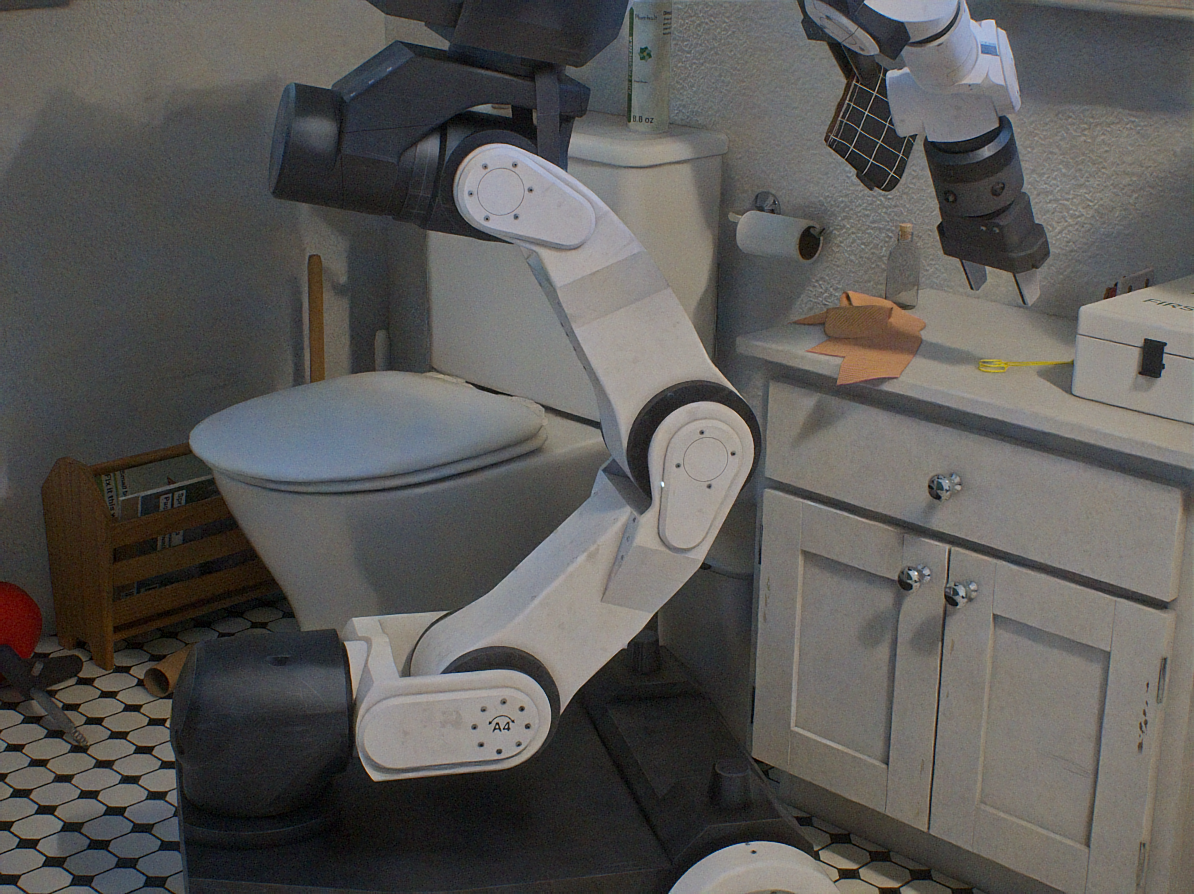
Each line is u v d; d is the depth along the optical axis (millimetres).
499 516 2618
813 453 2272
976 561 2141
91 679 2863
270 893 2006
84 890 2312
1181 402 1997
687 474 2060
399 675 2247
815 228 2577
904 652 2237
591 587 2125
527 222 1953
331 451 2488
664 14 2627
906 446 2176
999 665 2158
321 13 3103
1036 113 2389
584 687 2427
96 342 2951
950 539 2184
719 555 2583
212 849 2066
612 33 1931
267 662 2080
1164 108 2270
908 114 1940
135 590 2917
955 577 2165
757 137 2700
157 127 2942
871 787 2314
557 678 2148
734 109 2719
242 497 2513
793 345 2265
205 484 2930
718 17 2705
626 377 2063
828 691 2341
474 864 2046
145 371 3024
